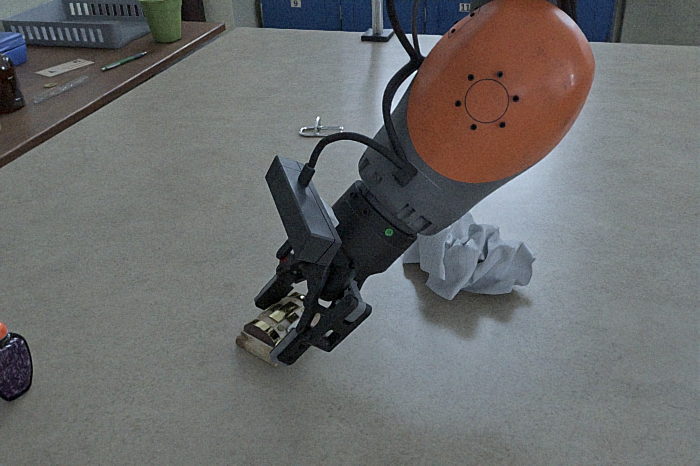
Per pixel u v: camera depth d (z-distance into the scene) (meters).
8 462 0.561
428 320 0.690
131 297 0.747
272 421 0.585
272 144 1.076
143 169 1.021
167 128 1.153
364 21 3.203
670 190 0.892
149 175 1.003
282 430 0.576
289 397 0.608
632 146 1.009
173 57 1.735
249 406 0.601
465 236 0.766
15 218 0.911
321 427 0.577
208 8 3.162
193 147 1.081
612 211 0.854
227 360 0.653
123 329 0.701
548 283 0.733
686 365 0.619
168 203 0.927
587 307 0.696
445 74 0.534
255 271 0.779
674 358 0.627
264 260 0.797
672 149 0.994
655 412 0.573
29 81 1.595
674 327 0.663
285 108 1.205
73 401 0.616
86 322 0.713
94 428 0.588
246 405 0.602
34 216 0.913
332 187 0.944
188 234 0.855
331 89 1.277
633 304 0.696
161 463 0.552
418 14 3.114
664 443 0.546
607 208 0.861
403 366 0.635
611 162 0.968
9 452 0.569
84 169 1.031
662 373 0.612
